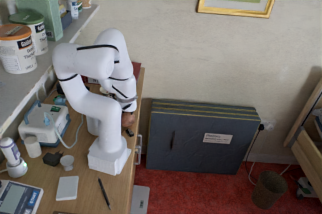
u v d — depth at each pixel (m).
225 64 1.587
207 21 1.417
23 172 0.855
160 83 1.683
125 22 1.426
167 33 1.464
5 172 0.860
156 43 1.504
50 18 0.831
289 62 1.573
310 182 1.592
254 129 1.688
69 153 0.956
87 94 0.803
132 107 0.938
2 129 0.521
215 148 1.811
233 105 1.793
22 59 0.669
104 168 0.883
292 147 1.818
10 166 0.838
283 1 1.345
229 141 1.763
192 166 1.943
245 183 1.961
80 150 0.973
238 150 1.822
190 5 1.364
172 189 1.853
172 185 1.882
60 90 1.244
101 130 0.826
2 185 0.746
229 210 1.756
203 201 1.795
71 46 0.642
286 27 1.434
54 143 0.958
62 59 0.638
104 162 0.862
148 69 1.616
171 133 1.721
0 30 0.649
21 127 0.914
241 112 1.690
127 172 0.909
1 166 0.879
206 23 1.424
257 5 1.352
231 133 1.714
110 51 0.643
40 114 0.979
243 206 1.793
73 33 0.959
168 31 1.456
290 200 1.871
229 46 1.510
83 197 0.812
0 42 0.627
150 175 1.937
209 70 1.616
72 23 1.046
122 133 1.073
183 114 1.616
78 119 1.120
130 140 1.043
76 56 0.627
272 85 1.682
